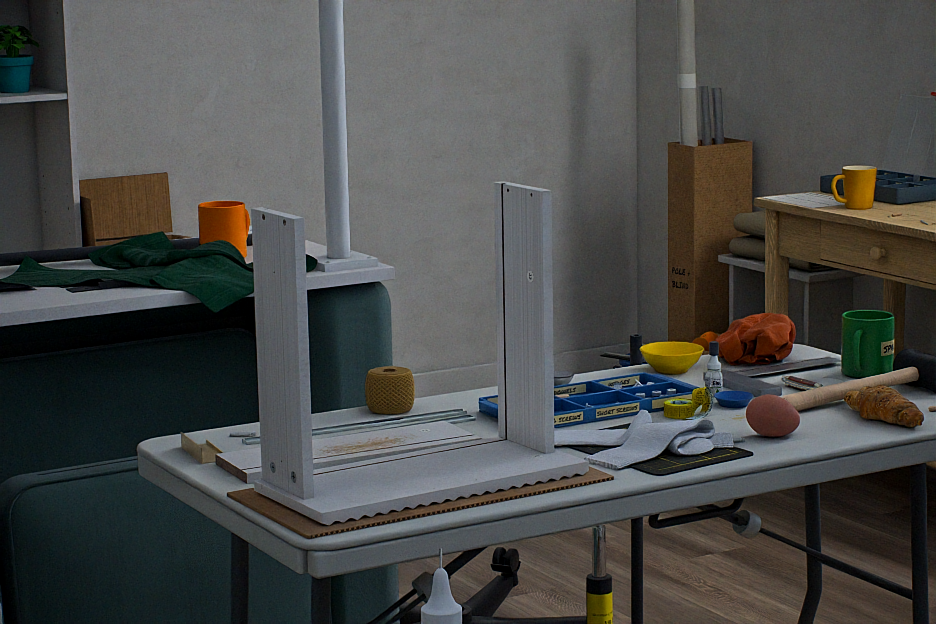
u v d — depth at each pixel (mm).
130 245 3747
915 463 3034
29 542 3353
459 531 2672
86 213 5452
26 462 3511
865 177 5061
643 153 6593
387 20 6128
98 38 5712
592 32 6476
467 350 6436
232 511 2766
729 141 6127
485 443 2939
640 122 6589
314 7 6009
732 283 5902
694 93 6011
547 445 2875
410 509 2695
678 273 6081
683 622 4461
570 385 3278
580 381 3389
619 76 6550
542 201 2810
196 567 3479
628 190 6633
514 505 2721
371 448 2952
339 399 3628
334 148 3594
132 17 5749
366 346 3636
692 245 6006
